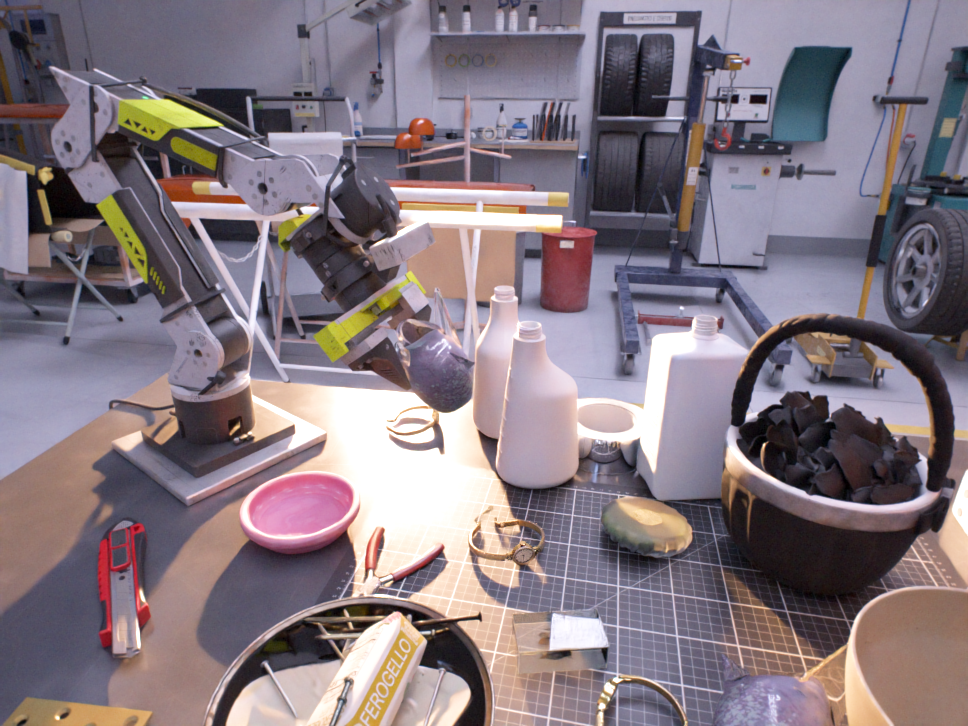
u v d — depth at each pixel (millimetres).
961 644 423
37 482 734
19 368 2937
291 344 3253
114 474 752
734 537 596
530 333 663
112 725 443
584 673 493
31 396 2662
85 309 3766
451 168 5565
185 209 1965
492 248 2471
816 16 4657
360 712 379
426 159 5513
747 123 5018
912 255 3141
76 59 5764
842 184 5070
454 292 2593
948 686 426
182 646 516
